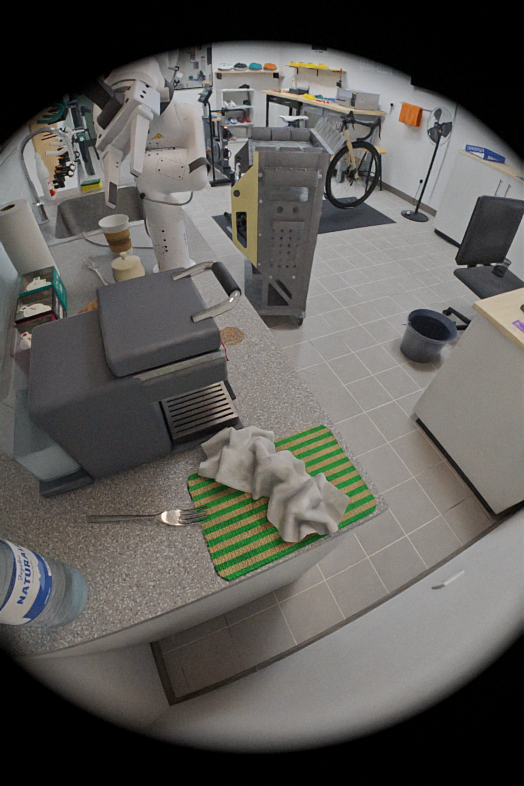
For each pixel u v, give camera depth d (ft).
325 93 13.334
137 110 0.954
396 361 6.317
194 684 3.189
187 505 1.601
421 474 4.820
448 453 4.902
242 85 15.301
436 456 5.011
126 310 1.275
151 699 2.526
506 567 1.943
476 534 4.223
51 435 1.245
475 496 4.578
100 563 1.416
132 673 2.454
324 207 11.070
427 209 11.194
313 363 6.255
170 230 2.497
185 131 2.068
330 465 1.733
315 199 4.793
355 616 3.447
